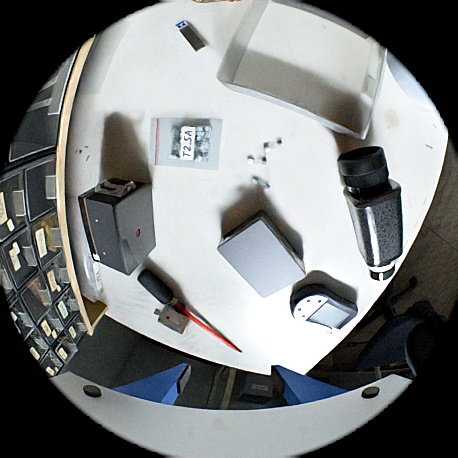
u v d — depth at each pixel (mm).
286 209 249
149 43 181
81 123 242
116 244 220
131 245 235
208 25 164
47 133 157
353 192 188
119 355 1208
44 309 198
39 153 141
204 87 205
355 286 275
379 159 154
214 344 383
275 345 355
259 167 235
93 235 227
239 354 385
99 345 899
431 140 164
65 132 166
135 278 344
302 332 330
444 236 858
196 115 221
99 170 270
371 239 183
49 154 159
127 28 166
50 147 153
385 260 190
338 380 1311
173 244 298
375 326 1244
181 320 309
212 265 300
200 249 293
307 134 209
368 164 158
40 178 186
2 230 123
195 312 349
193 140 223
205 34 171
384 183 164
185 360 1609
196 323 342
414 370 380
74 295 272
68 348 252
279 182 238
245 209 258
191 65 194
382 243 181
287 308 311
